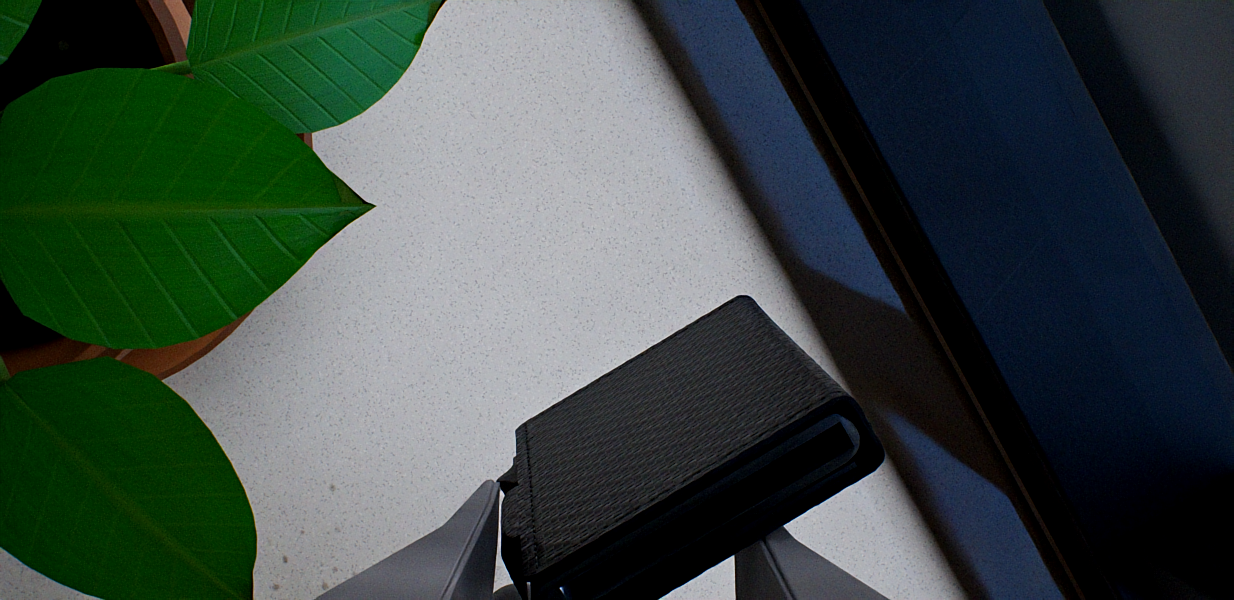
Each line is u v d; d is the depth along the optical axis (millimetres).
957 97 367
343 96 232
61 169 190
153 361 375
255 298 201
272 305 394
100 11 310
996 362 377
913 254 390
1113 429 382
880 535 416
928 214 370
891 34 364
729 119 398
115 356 287
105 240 193
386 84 235
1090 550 386
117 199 192
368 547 404
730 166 400
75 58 310
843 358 409
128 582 237
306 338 396
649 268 401
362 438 400
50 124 189
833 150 403
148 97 189
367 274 395
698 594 414
